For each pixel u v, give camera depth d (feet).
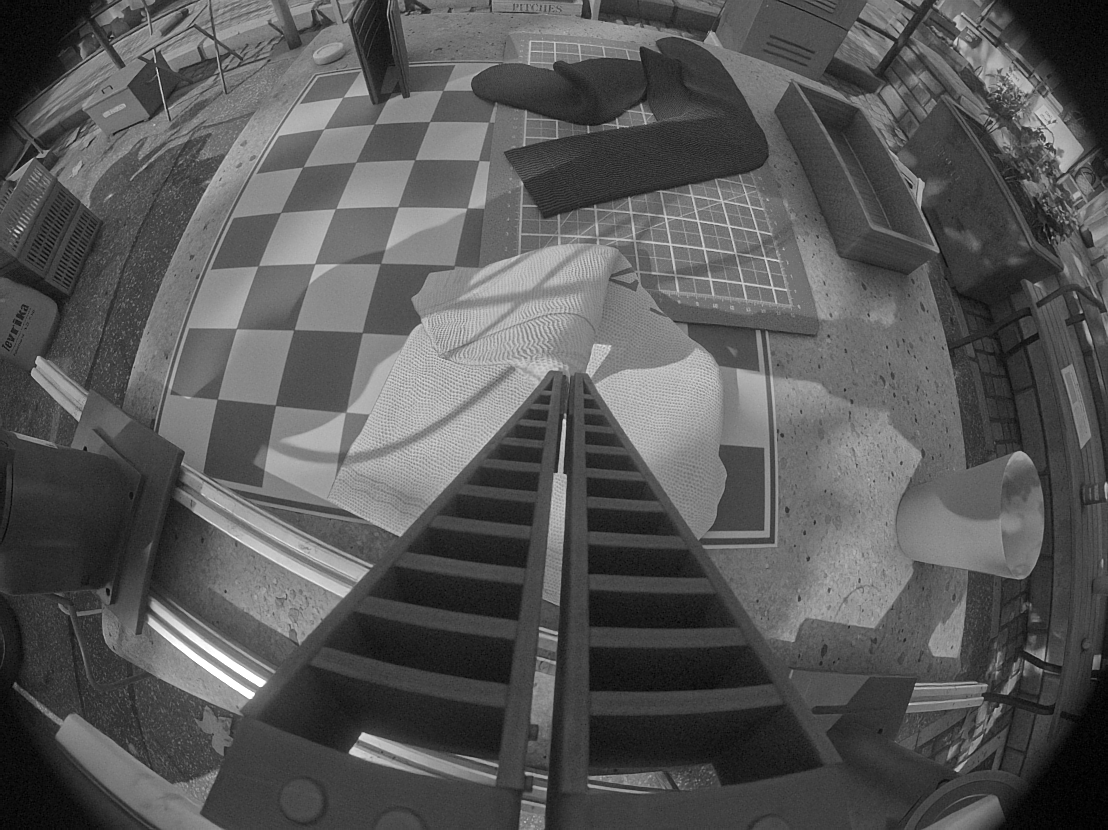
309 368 0.735
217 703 0.556
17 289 2.264
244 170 0.861
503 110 0.932
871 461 0.771
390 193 0.849
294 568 0.584
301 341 0.747
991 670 2.797
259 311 0.758
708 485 0.636
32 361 2.750
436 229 0.828
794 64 4.003
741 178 0.930
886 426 0.796
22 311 2.398
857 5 2.723
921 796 0.268
